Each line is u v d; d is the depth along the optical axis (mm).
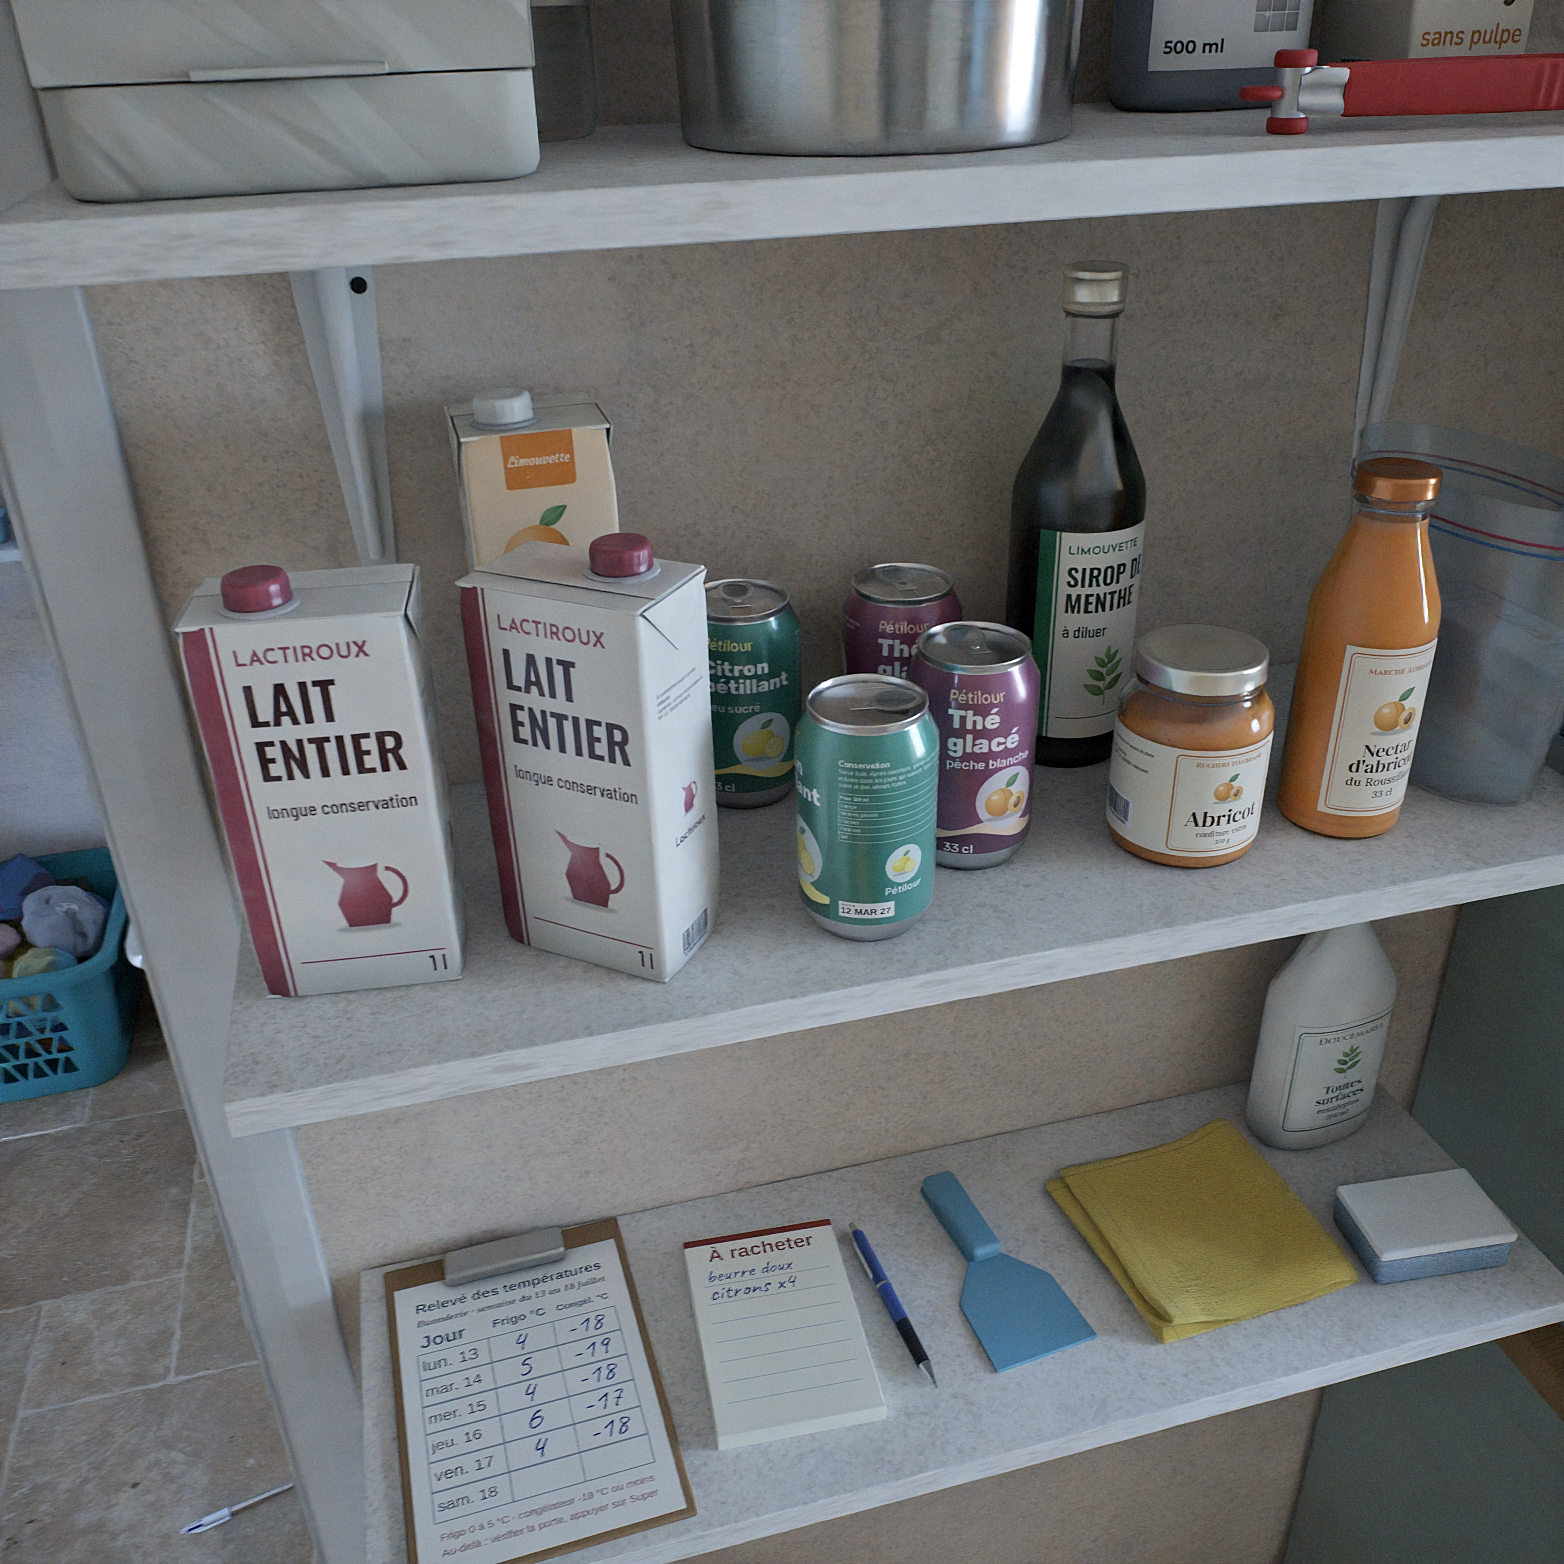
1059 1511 1327
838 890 656
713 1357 888
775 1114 1005
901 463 803
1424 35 655
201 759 777
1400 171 531
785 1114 1008
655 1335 918
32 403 662
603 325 726
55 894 2662
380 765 598
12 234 426
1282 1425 1358
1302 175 522
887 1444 845
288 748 588
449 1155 947
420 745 597
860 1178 1035
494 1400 873
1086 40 723
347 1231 954
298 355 695
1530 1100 1036
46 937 2573
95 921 2647
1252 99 555
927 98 516
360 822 609
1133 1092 1090
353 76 468
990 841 711
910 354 775
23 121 610
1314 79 553
